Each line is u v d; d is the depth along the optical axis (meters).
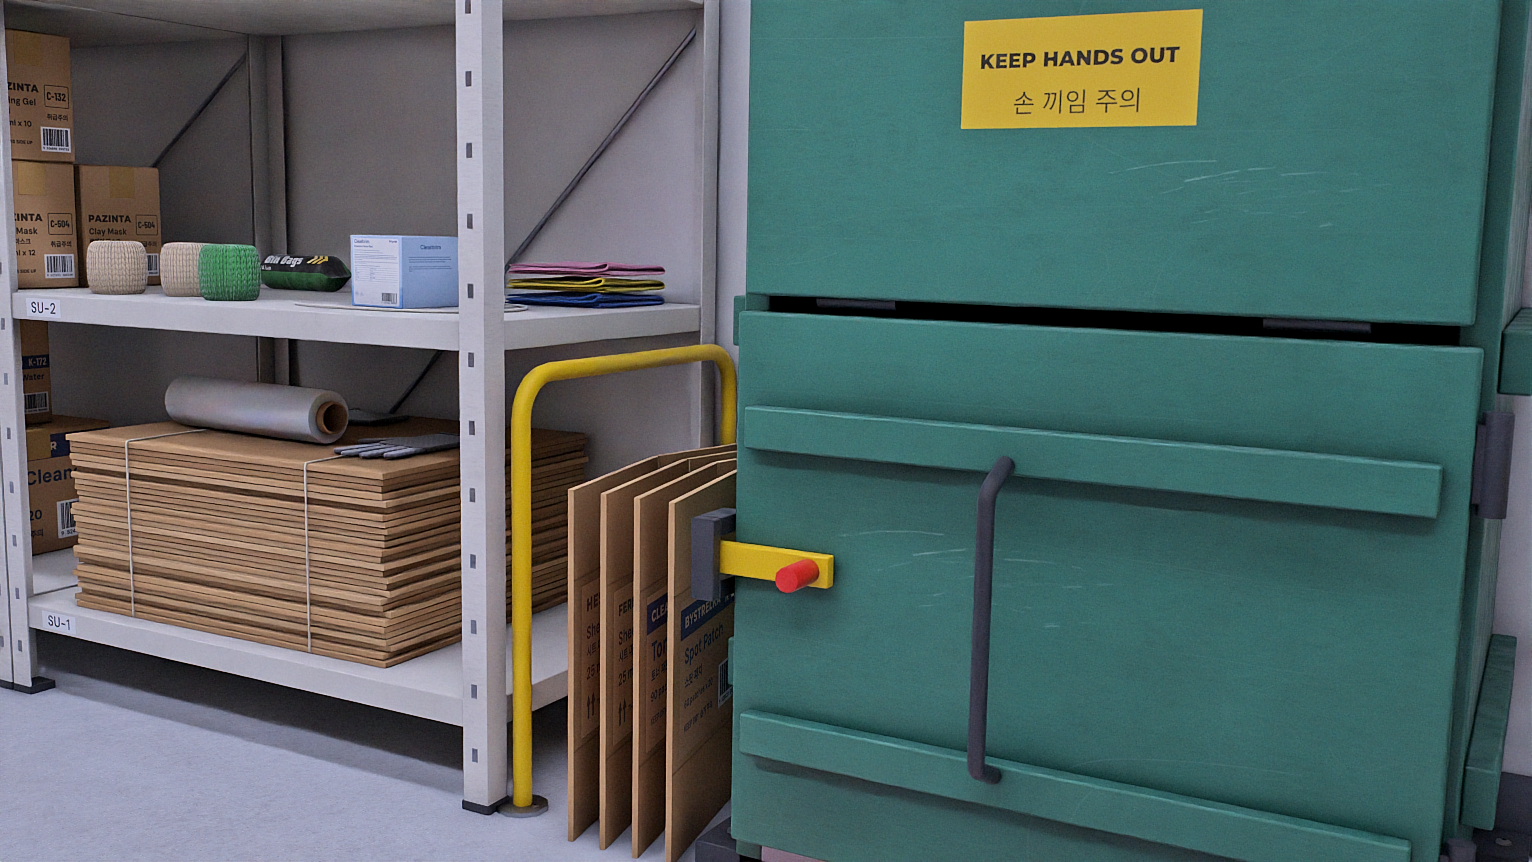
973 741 1.236
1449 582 1.111
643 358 1.801
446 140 2.210
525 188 2.149
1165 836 1.220
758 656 1.416
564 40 2.086
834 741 1.363
